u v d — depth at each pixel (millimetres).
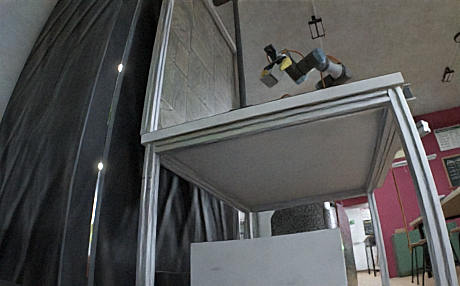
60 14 1176
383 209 4544
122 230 702
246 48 3305
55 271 498
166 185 966
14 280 548
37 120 805
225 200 1161
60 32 1062
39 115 811
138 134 863
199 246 666
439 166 4402
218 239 1256
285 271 566
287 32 3081
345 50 3334
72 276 515
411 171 473
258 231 4095
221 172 941
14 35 1040
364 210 10195
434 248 387
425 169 446
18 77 1047
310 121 601
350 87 564
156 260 811
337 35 3109
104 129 718
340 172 999
